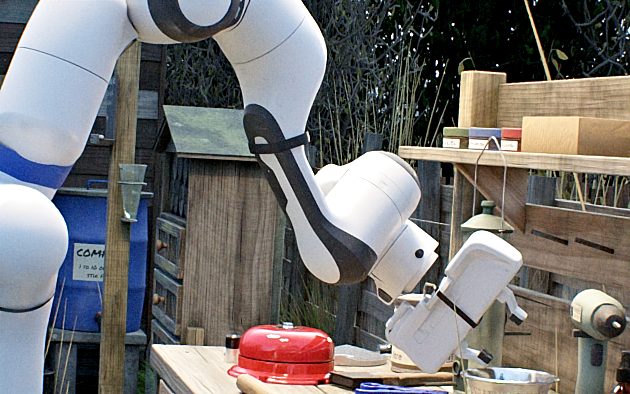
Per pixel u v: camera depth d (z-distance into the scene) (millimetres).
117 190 5164
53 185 1774
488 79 2814
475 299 2054
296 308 8704
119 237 5172
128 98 5160
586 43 15913
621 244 2248
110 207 5161
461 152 2491
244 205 4465
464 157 2475
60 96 1704
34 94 1700
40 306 1685
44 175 1757
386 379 2395
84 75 1716
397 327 2110
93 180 7255
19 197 1634
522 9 14962
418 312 2081
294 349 2412
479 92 2811
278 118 1876
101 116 7614
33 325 1697
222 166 4447
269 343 2418
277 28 1847
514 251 2049
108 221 5163
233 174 4455
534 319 2571
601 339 1886
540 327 2543
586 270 2370
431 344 2087
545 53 15094
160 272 4849
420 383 2453
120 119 5157
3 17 7482
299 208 1921
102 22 1725
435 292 2055
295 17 1861
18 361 1696
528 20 16098
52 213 1644
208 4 1728
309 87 1885
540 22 15574
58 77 1703
